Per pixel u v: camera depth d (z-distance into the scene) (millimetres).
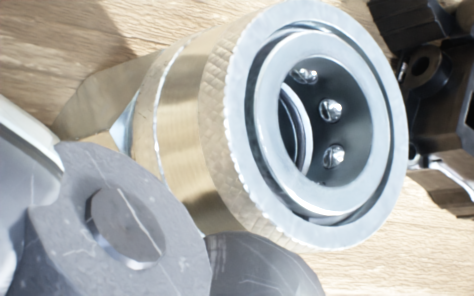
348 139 133
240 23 122
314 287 105
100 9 161
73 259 65
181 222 76
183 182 123
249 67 118
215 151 116
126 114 135
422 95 196
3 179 65
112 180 73
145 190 75
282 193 119
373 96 131
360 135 131
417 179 202
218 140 116
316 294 105
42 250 64
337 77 130
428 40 198
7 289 66
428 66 194
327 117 134
